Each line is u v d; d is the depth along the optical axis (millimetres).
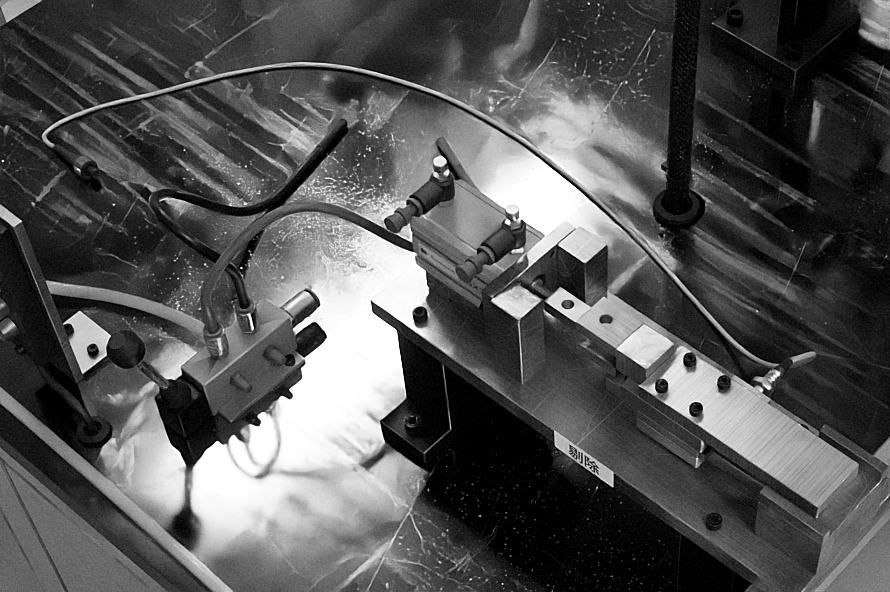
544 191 1089
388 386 995
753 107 1145
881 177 1116
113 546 964
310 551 929
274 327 976
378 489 954
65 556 1074
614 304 862
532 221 1074
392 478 959
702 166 1111
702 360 855
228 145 1096
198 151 1091
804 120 1141
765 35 1166
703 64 1166
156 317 1012
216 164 1085
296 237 1055
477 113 1122
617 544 945
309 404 984
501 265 861
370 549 932
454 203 883
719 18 1173
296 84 1131
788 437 832
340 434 973
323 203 918
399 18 1174
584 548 942
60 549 1070
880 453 898
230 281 1032
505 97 1135
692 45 967
